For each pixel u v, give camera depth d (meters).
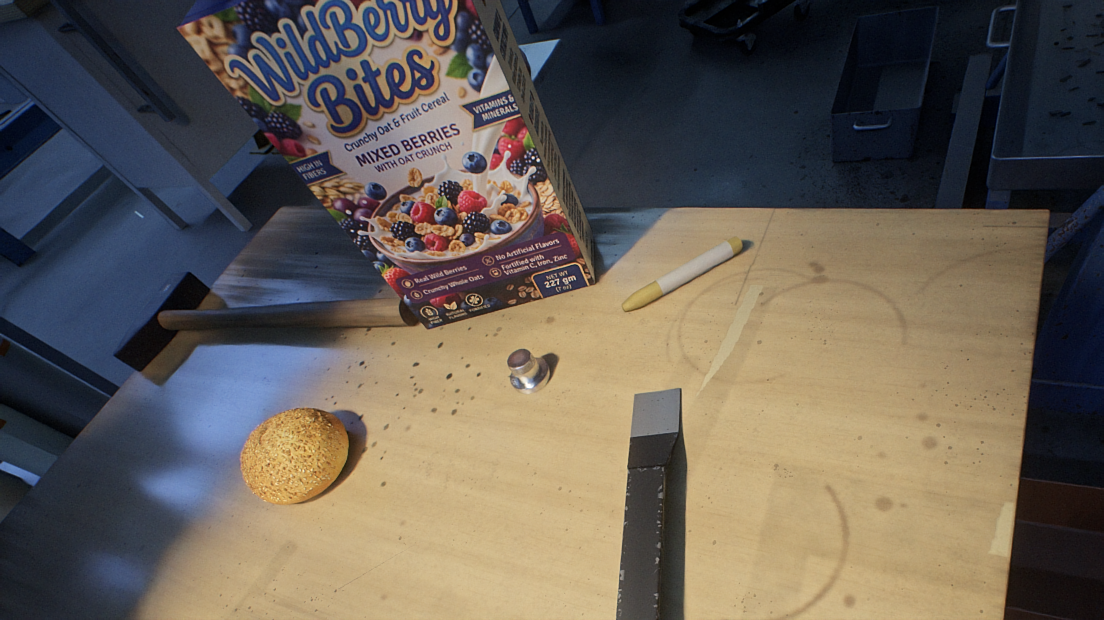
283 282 0.524
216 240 2.390
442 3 0.267
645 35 2.331
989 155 1.522
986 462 0.280
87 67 1.840
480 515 0.341
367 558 0.346
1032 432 1.127
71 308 2.418
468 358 0.411
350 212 0.351
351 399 0.421
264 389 0.453
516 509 0.336
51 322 2.401
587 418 0.356
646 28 2.359
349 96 0.297
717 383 0.345
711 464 0.318
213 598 0.361
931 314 0.331
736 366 0.347
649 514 0.294
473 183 0.342
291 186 2.462
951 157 1.364
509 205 0.356
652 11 2.421
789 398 0.327
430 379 0.410
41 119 2.911
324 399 0.429
